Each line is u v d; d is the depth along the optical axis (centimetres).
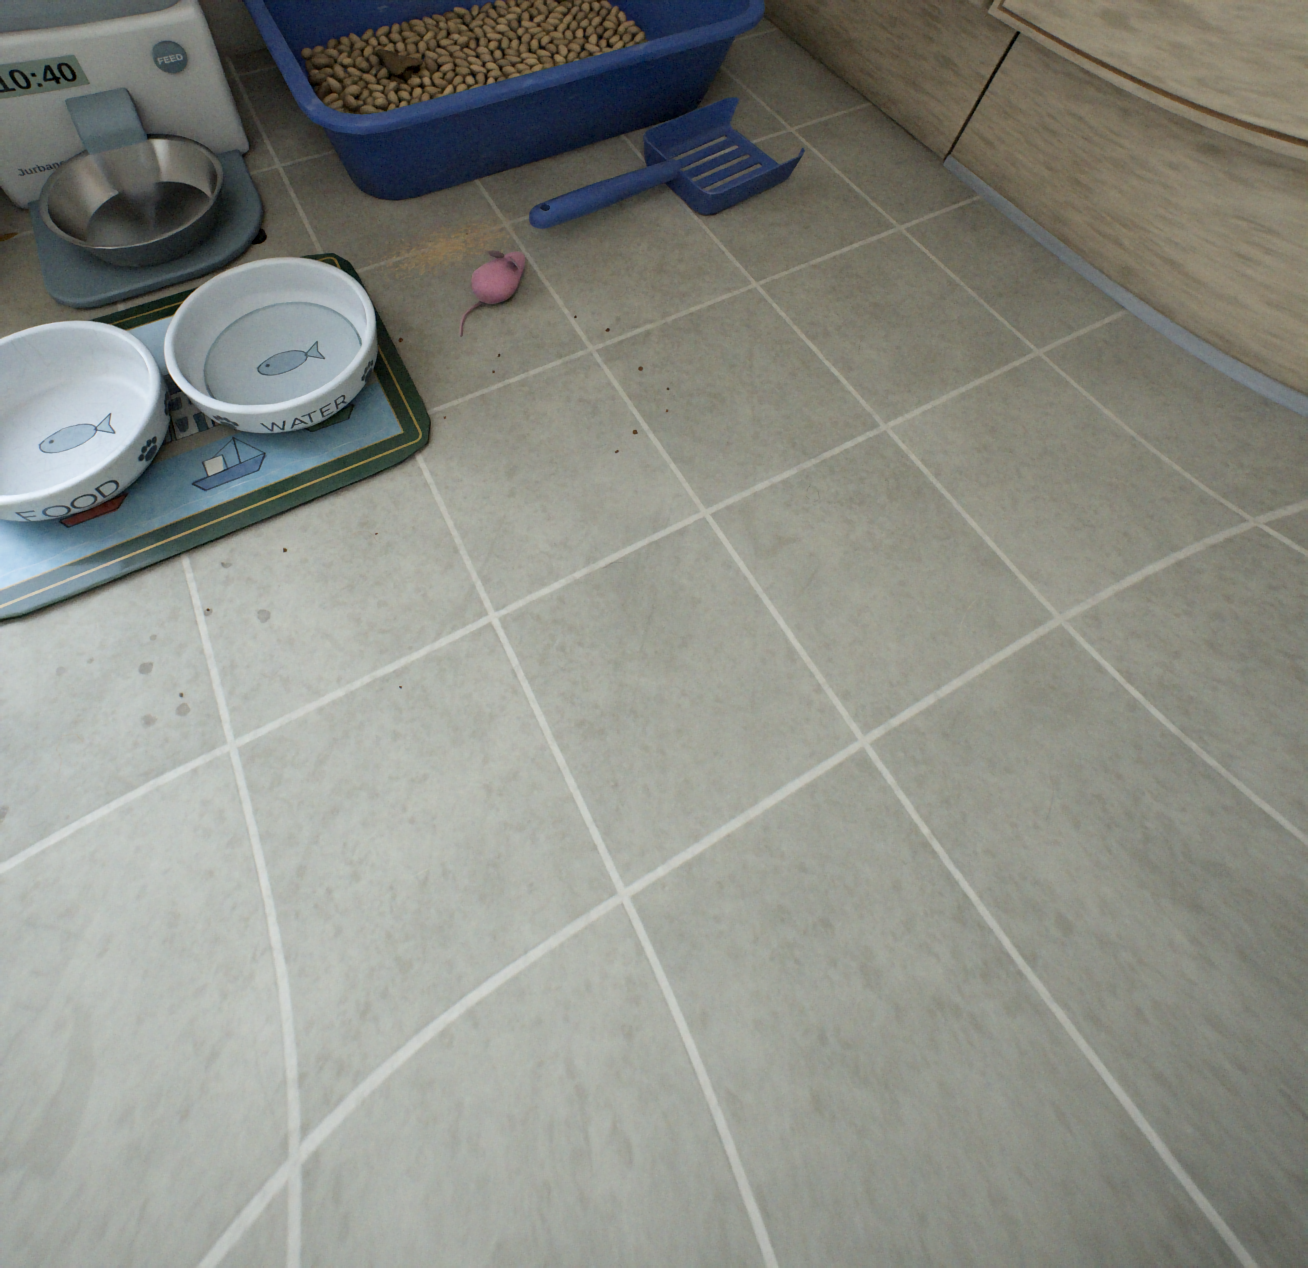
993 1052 34.9
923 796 39.6
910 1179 33.0
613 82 64.5
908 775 40.2
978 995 35.6
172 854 37.2
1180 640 45.1
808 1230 32.2
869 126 73.3
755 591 45.8
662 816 38.7
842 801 39.4
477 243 62.5
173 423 50.9
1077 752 41.3
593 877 37.1
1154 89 49.1
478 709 41.4
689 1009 34.5
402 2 78.3
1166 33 47.9
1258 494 50.9
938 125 69.4
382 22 78.6
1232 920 38.3
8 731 40.3
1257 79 45.7
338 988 34.6
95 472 43.6
